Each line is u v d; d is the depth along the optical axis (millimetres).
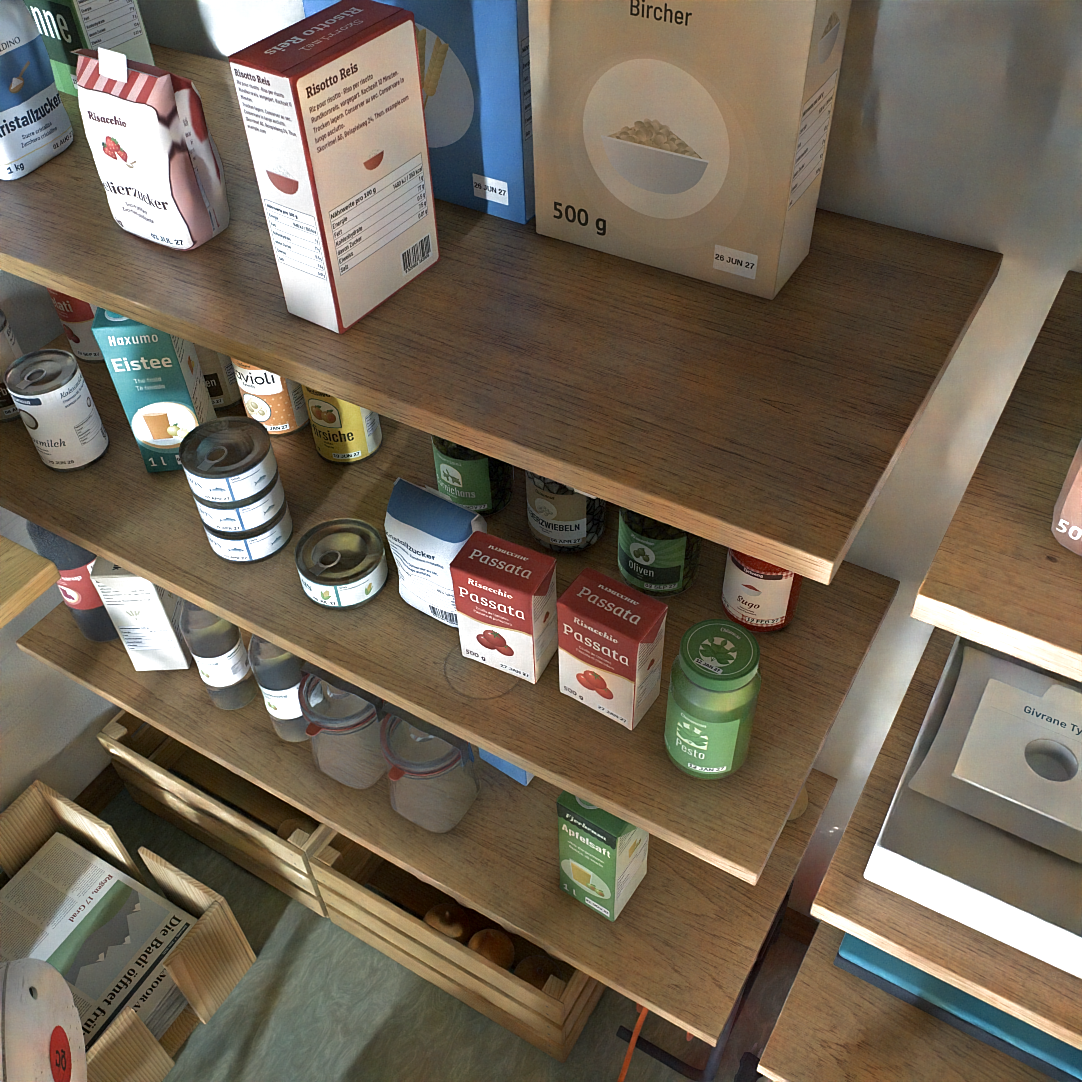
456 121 793
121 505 1134
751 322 726
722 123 677
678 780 887
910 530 1002
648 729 922
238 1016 1543
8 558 988
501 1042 1508
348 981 1573
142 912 1547
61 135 917
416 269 770
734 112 668
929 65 734
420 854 1232
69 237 831
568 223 791
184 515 1121
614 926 1166
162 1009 1462
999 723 865
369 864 1643
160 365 1071
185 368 1093
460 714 938
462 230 820
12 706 1543
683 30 651
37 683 1569
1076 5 667
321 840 1522
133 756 1606
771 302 742
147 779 1658
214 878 1691
